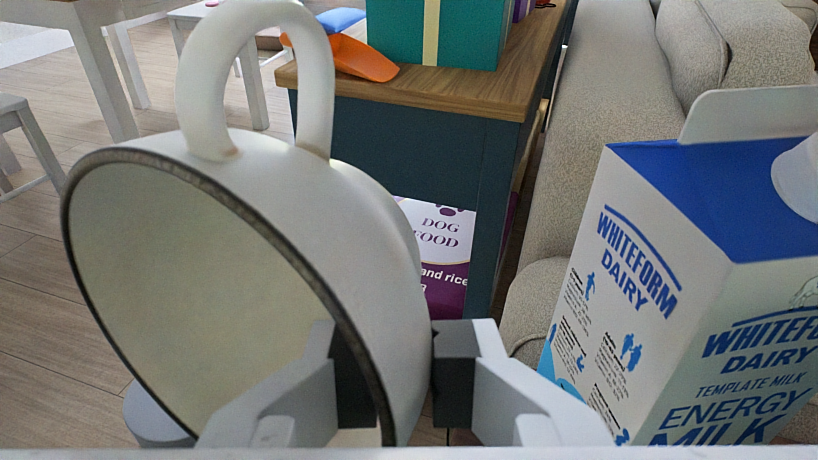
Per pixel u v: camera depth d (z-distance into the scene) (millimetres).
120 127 1532
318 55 91
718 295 149
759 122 160
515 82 656
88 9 1350
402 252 92
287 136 2243
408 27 685
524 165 1329
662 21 736
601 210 211
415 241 123
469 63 692
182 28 2318
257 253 144
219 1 2398
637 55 661
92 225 111
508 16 749
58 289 1407
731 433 214
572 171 541
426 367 93
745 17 490
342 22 3190
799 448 60
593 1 957
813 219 149
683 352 167
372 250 82
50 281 1434
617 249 201
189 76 70
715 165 157
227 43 70
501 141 645
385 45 709
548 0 1059
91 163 86
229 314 145
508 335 542
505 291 1419
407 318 85
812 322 167
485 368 89
